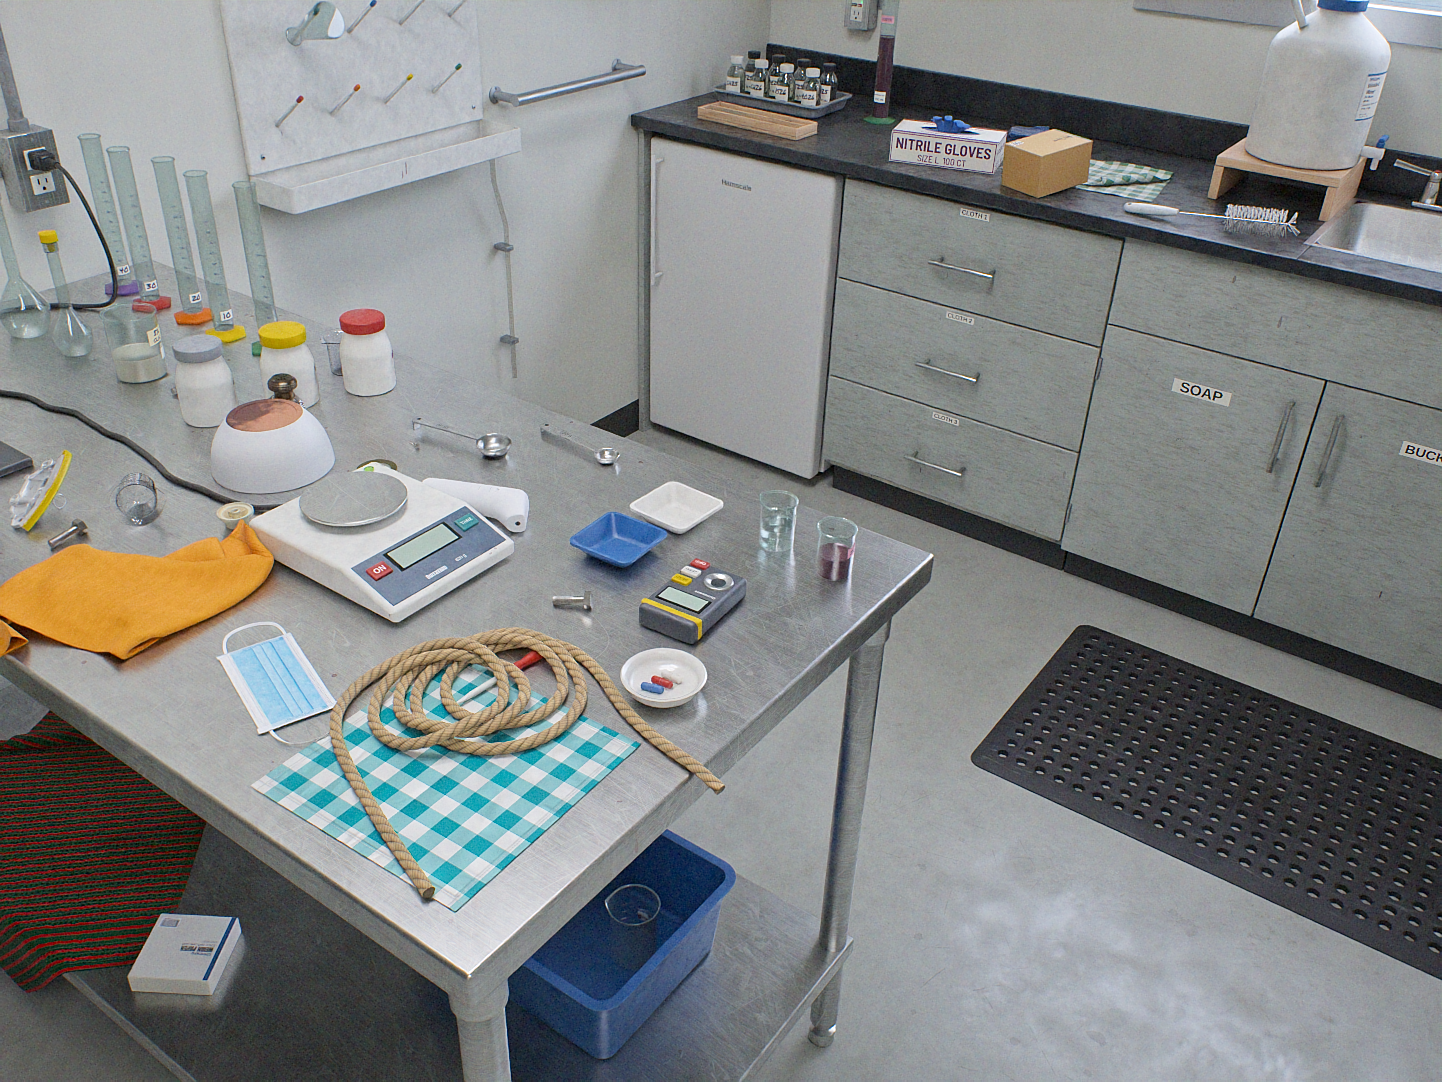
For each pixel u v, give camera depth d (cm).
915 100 332.8
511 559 143.3
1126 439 276.0
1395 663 261.6
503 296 299.2
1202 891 221.1
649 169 324.9
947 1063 190.0
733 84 325.9
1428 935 212.9
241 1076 159.7
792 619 135.3
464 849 105.2
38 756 207.8
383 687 120.7
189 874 187.5
